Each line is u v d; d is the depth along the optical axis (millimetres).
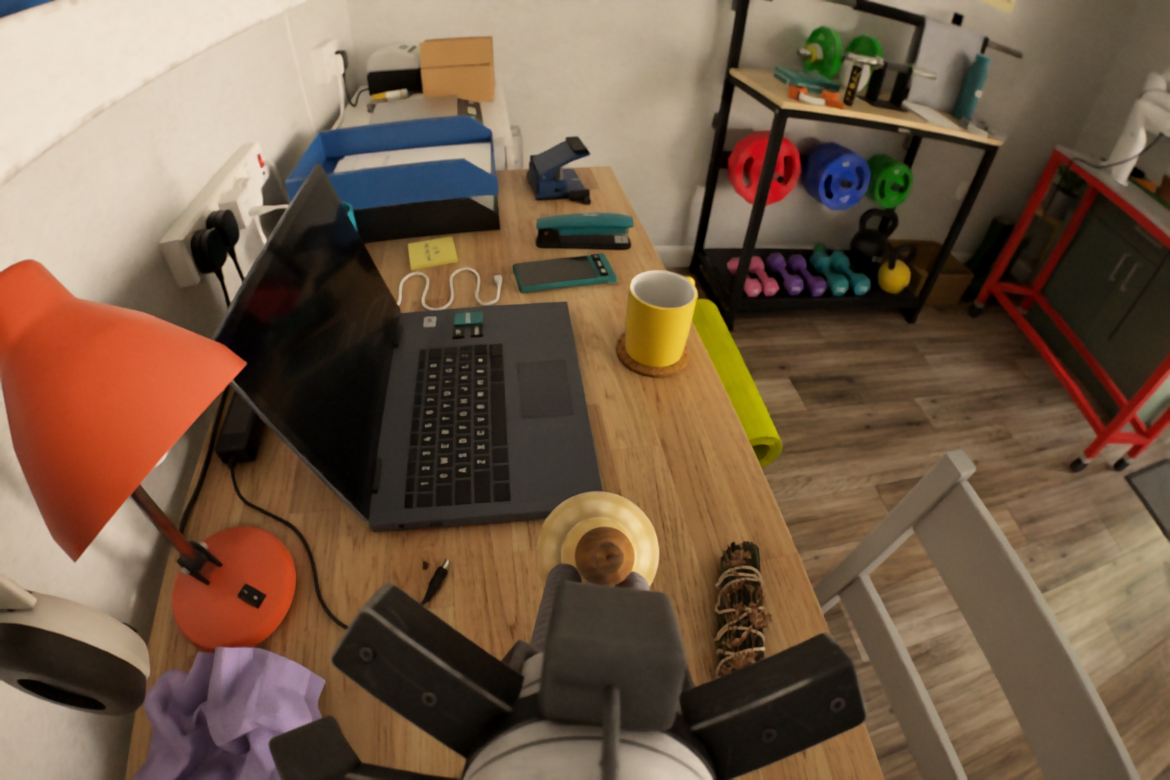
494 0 1323
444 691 123
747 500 540
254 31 693
